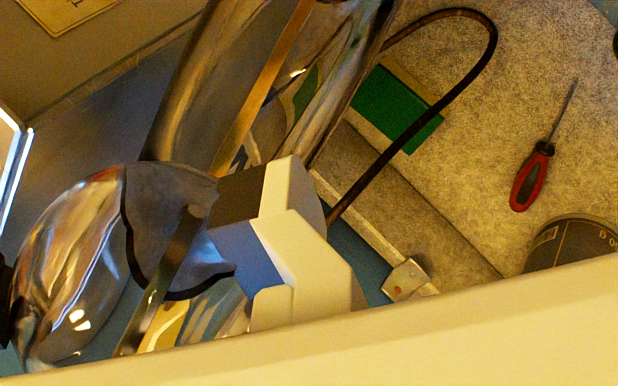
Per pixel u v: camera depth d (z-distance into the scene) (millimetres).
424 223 653
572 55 512
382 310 68
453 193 653
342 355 64
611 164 547
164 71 246
